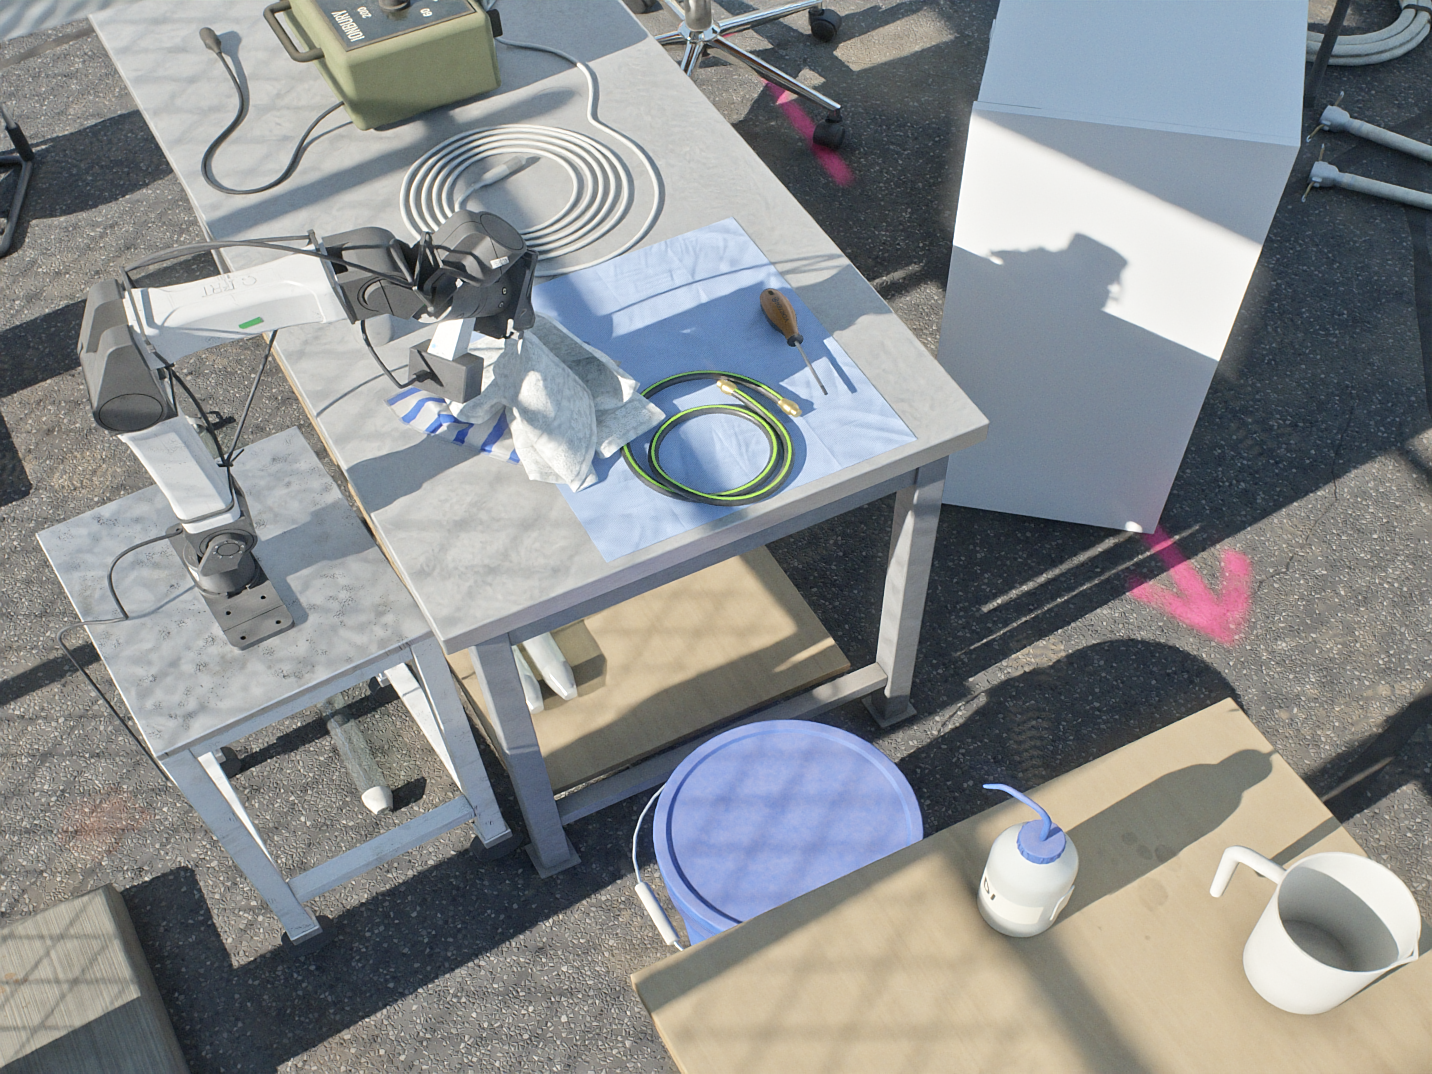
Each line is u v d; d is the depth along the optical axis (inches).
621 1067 87.25
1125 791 63.74
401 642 71.12
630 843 94.65
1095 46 81.54
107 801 96.82
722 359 76.82
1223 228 82.47
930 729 98.54
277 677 70.20
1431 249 120.60
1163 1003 58.91
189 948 91.51
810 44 135.31
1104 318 89.85
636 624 95.45
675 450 73.76
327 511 75.22
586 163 84.75
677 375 75.70
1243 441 110.67
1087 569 104.95
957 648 101.76
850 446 73.71
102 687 101.30
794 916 61.06
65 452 112.03
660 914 80.33
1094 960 59.87
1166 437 97.62
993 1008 58.92
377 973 90.48
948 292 90.55
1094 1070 57.59
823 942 60.46
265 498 75.72
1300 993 56.52
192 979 90.48
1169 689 99.81
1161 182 80.69
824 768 81.34
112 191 126.78
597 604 72.83
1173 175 80.15
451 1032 88.51
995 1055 57.95
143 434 61.76
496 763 97.78
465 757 82.26
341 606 72.22
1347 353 114.98
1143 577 104.52
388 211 82.99
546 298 79.27
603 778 97.07
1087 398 95.98
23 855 94.93
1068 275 87.54
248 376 115.66
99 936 89.17
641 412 74.24
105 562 73.82
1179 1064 57.65
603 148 85.02
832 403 75.17
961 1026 58.57
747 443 73.92
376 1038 88.40
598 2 92.33
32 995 87.34
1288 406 112.34
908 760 97.38
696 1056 58.13
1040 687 100.06
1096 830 62.82
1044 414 98.05
